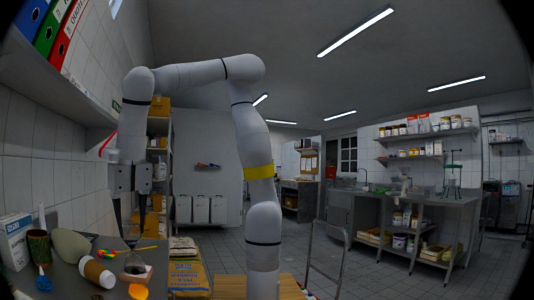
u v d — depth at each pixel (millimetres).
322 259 2837
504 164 2695
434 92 3842
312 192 5127
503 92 2579
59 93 469
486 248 1961
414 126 2661
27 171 470
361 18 2098
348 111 6195
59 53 361
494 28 1177
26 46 196
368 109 5886
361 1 1797
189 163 4288
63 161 785
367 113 6321
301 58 3326
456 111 2122
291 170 6510
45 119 588
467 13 1274
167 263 624
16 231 286
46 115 592
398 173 3104
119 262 550
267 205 580
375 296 1715
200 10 2125
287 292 686
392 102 5008
